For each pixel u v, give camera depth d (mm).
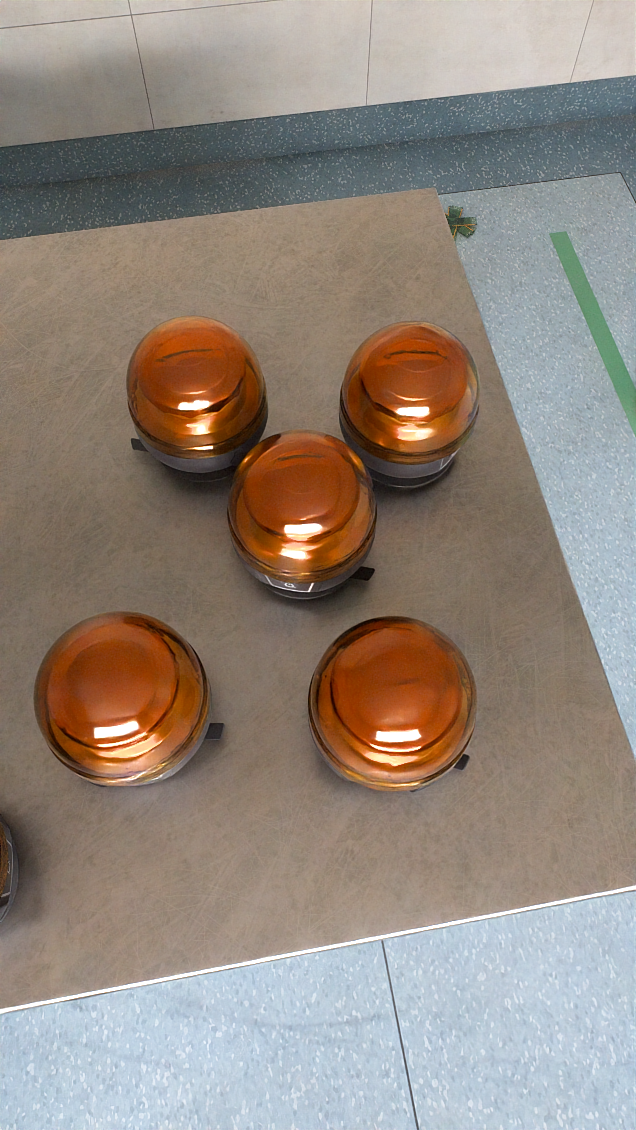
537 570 734
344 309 875
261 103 2183
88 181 2282
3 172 2226
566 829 633
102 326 864
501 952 1402
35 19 1901
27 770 653
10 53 1958
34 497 769
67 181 2282
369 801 642
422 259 908
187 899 610
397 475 738
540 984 1380
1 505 765
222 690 683
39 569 734
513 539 748
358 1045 1340
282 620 712
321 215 940
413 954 1401
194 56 2041
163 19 1950
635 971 1389
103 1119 1294
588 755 659
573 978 1384
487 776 651
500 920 1425
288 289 888
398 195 955
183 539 748
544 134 2372
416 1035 1346
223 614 714
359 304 878
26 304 878
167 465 782
